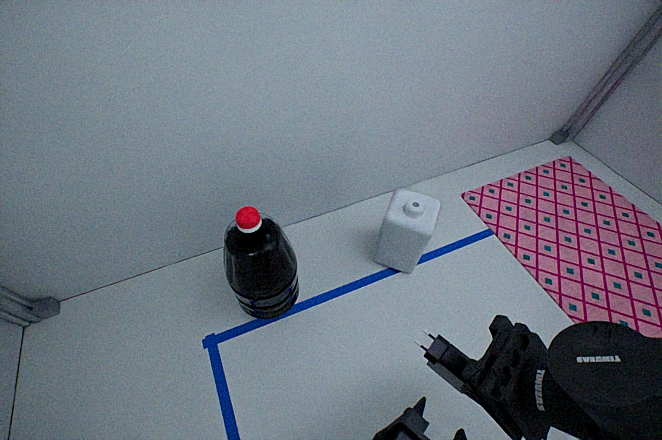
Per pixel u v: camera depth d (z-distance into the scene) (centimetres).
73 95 36.0
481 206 75.7
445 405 51.7
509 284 64.3
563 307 61.2
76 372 54.1
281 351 56.4
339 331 58.6
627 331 20.0
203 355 55.9
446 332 58.6
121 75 36.3
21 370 54.3
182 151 47.0
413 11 44.5
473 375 29.3
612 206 76.1
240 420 50.2
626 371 18.8
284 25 39.2
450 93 60.2
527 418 29.0
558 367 21.4
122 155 43.8
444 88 58.6
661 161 74.5
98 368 54.5
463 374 30.3
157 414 50.6
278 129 50.9
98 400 51.7
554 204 76.3
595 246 69.4
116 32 33.2
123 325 58.8
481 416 50.9
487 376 29.2
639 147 77.3
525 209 75.3
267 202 63.5
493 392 28.1
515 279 65.0
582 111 83.8
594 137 85.3
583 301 62.0
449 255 68.2
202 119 44.4
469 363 30.7
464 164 82.9
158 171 48.0
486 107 68.0
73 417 50.4
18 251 49.1
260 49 40.2
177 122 43.3
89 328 58.5
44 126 37.3
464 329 59.0
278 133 51.6
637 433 19.1
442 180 81.0
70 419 50.2
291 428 49.7
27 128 36.8
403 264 62.9
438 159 76.2
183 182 51.5
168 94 40.0
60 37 31.8
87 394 52.2
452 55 53.3
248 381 53.5
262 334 58.1
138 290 62.9
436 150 72.9
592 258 67.6
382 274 65.4
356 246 69.3
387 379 53.9
